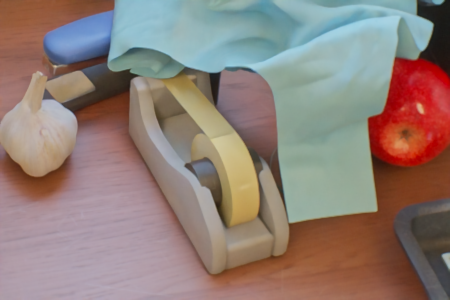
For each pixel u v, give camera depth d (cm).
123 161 88.8
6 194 86.0
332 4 85.1
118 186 86.9
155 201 85.8
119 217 84.6
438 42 98.3
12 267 80.8
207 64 82.4
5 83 95.1
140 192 86.5
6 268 80.8
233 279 80.6
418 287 80.5
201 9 85.1
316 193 81.4
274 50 82.5
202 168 80.6
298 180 81.3
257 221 81.6
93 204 85.5
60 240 82.8
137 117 87.7
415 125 84.2
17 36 99.6
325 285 80.4
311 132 78.8
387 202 86.4
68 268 80.9
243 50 81.4
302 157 81.1
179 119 89.2
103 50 90.7
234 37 84.8
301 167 81.3
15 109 86.4
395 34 75.8
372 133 85.5
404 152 85.6
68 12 102.3
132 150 89.7
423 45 79.2
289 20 80.7
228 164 79.1
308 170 81.4
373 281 80.8
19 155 85.5
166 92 87.6
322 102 76.9
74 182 87.0
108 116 92.5
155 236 83.3
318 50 76.5
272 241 80.9
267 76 77.0
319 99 76.9
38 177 87.3
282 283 80.4
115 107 93.3
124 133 91.1
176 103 88.7
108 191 86.5
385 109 84.5
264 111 93.4
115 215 84.7
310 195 81.3
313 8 78.2
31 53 98.0
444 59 96.7
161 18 86.8
